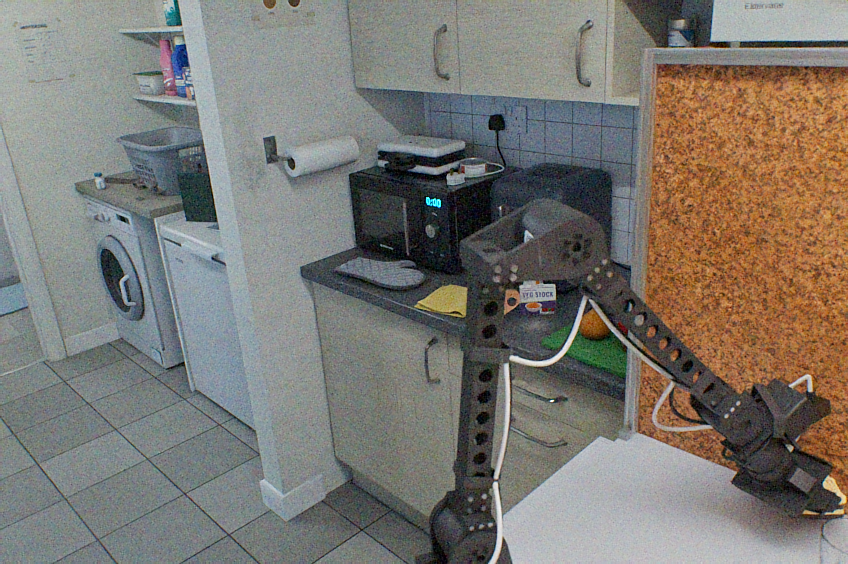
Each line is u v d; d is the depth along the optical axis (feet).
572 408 5.473
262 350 7.566
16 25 11.056
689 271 3.841
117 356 12.611
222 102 6.612
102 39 11.962
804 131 3.223
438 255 6.988
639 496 3.885
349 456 8.300
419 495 7.452
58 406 11.123
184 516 8.503
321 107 7.376
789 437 3.202
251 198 7.054
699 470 4.053
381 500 8.491
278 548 7.896
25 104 11.396
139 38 12.370
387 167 7.310
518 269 2.412
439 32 6.315
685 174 3.686
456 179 6.840
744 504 3.770
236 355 9.547
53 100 11.662
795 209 3.356
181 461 9.544
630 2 5.260
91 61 11.923
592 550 3.540
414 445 7.230
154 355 12.096
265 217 7.215
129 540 8.181
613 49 5.248
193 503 8.715
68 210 12.214
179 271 10.090
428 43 6.567
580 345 5.403
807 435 3.660
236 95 6.692
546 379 5.581
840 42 5.076
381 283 6.784
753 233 3.532
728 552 3.467
